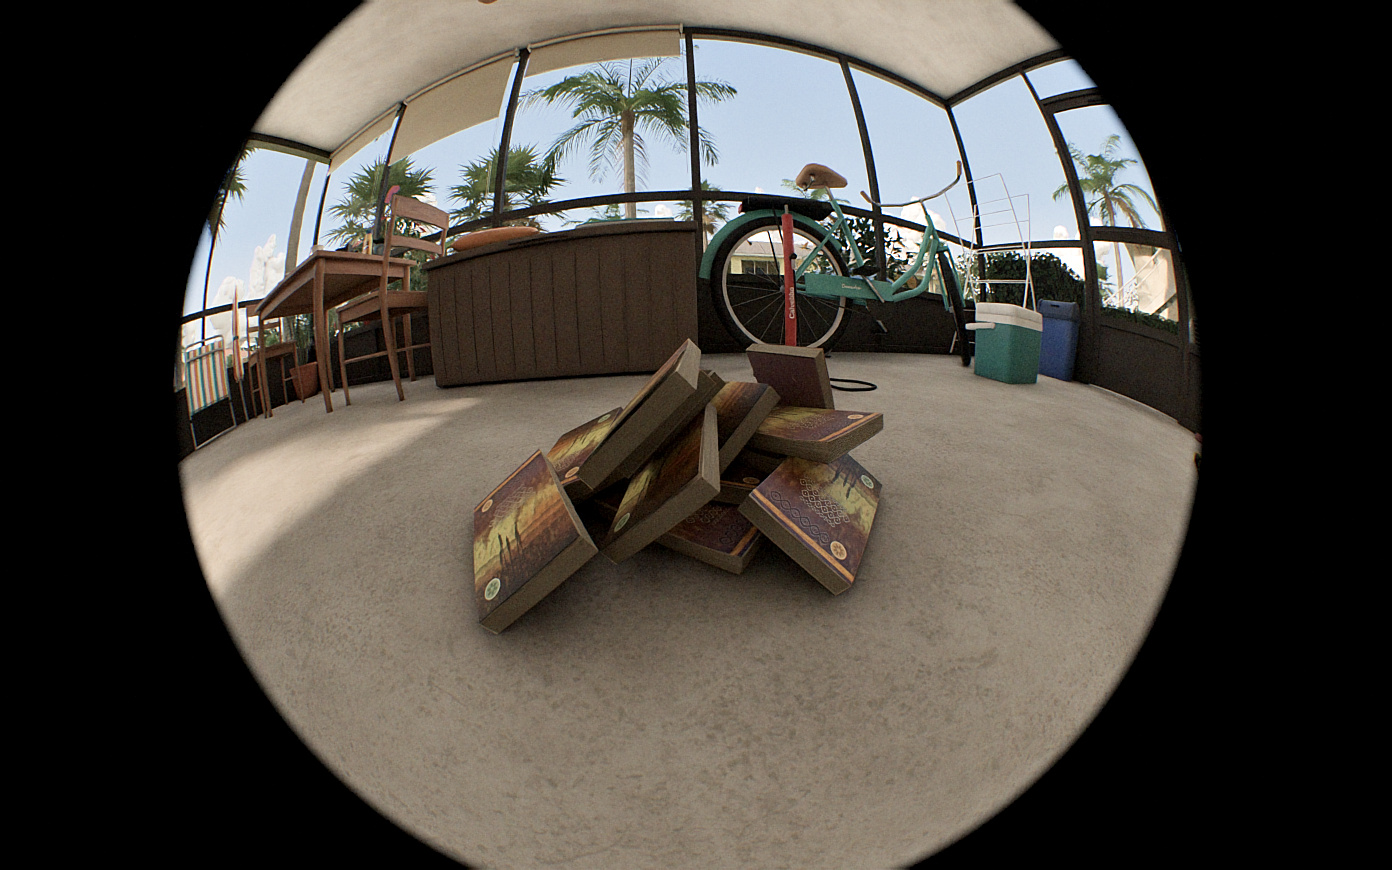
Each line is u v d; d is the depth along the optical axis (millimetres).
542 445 525
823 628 173
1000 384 898
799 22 1005
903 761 59
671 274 1096
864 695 113
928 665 116
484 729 86
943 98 1307
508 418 688
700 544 255
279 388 1078
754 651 164
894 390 839
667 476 245
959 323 1171
